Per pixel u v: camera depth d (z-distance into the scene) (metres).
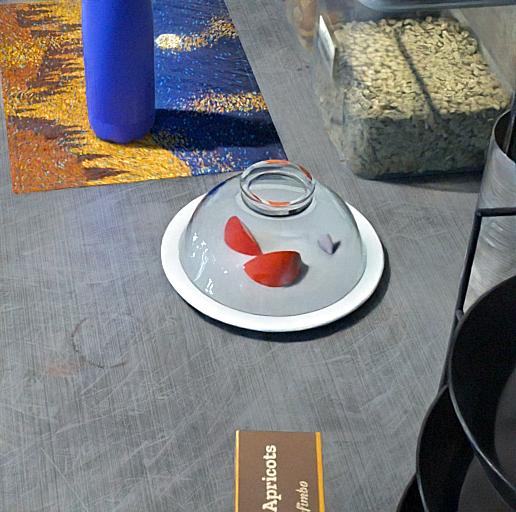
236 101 1.270
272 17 1.407
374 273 1.057
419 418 0.949
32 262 1.066
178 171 1.174
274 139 1.222
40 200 1.132
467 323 0.727
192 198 1.145
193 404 0.949
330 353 0.998
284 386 0.968
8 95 1.259
